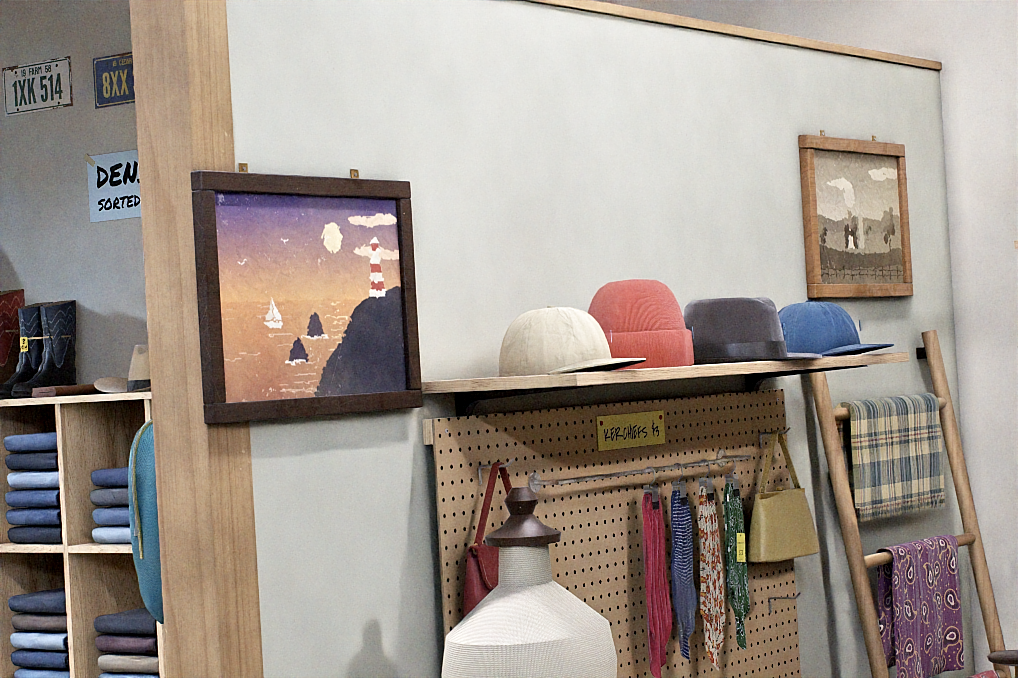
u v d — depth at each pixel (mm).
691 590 4049
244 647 3213
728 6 5539
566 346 3502
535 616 3042
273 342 3284
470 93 3728
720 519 4263
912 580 4683
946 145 5212
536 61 3888
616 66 4095
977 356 5181
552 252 3898
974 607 5201
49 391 6446
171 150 3202
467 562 3563
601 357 3526
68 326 6727
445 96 3672
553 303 3892
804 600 4563
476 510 3642
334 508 3394
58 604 6405
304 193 3343
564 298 3921
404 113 3582
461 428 3621
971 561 4973
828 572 4652
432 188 3631
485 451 3670
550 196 3902
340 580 3397
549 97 3915
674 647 4108
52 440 6423
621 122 4098
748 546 4296
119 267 6783
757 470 4387
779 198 4564
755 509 4298
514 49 3837
